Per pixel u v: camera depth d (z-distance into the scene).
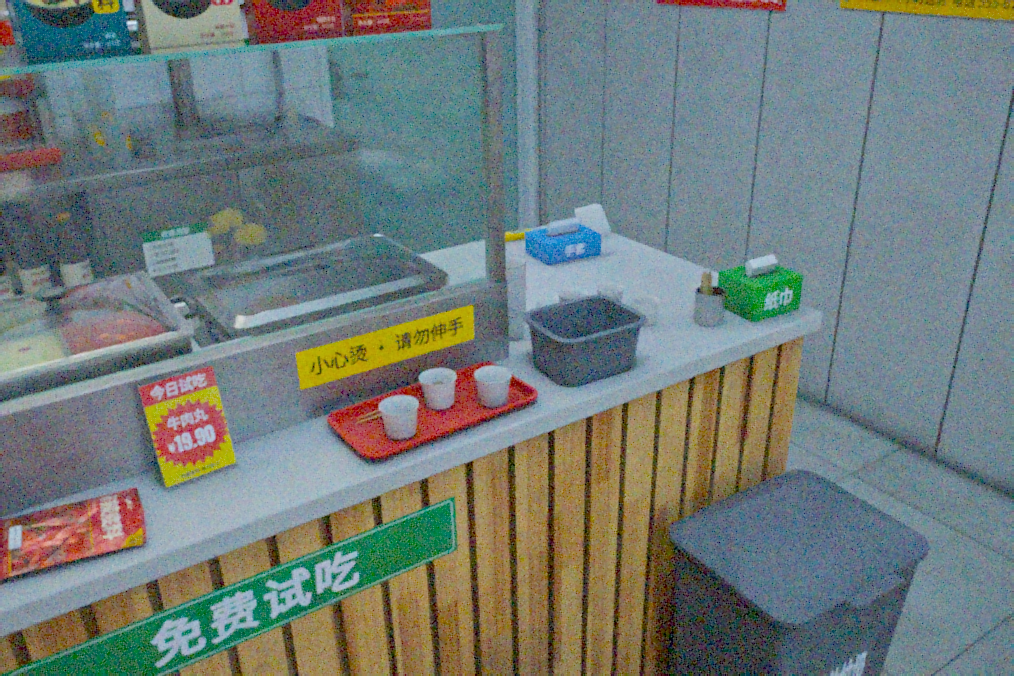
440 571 1.305
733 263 3.200
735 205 3.121
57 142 2.906
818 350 2.970
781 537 1.448
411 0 1.227
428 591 1.330
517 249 1.979
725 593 1.418
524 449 1.315
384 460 1.191
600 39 3.502
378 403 1.317
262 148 2.737
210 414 1.156
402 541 1.240
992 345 2.444
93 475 1.138
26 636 0.974
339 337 1.275
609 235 2.055
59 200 2.965
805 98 2.760
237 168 2.688
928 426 2.683
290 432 1.265
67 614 0.993
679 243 3.415
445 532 1.282
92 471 1.135
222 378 1.193
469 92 3.829
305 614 1.187
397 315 1.318
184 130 2.908
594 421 1.382
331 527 1.163
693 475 1.582
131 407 1.136
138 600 1.038
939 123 2.412
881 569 1.391
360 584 1.224
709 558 1.426
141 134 2.990
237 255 2.726
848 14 2.560
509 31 3.836
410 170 3.798
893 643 2.003
